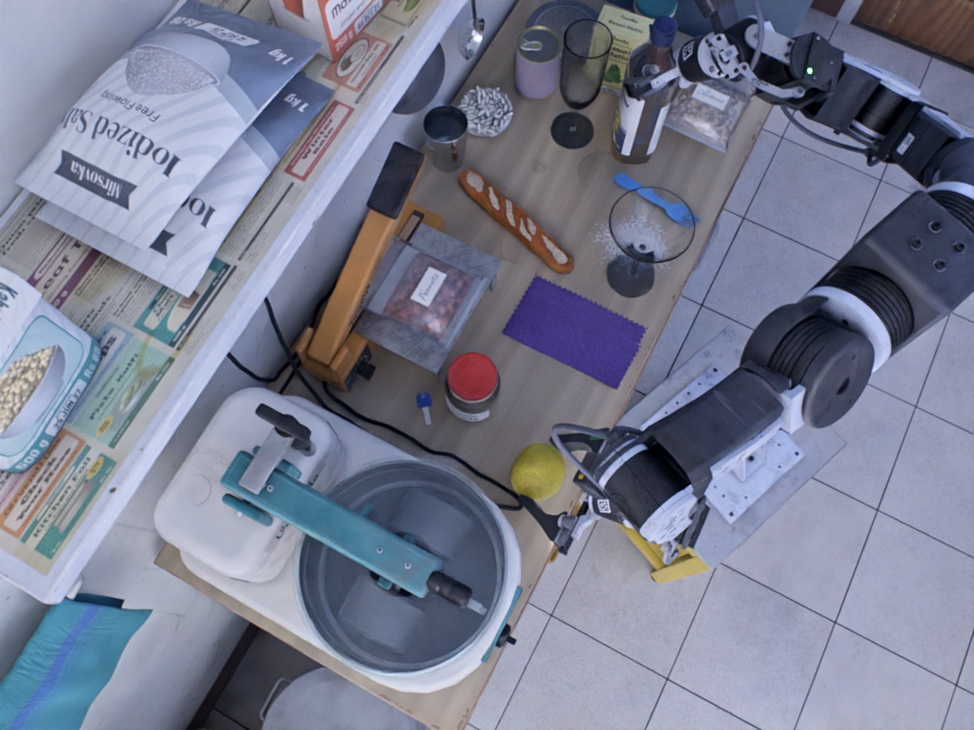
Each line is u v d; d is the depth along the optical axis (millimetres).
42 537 510
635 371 1178
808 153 2227
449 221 1259
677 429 718
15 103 554
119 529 987
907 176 2203
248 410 915
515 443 1143
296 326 1204
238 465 797
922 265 748
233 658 1731
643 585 1852
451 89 1338
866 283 767
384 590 860
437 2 647
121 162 518
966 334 2051
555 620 1828
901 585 1849
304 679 1428
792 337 756
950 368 2021
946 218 764
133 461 526
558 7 1387
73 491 519
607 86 1319
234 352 1053
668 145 1303
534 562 1090
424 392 1168
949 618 1825
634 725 1756
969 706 1764
